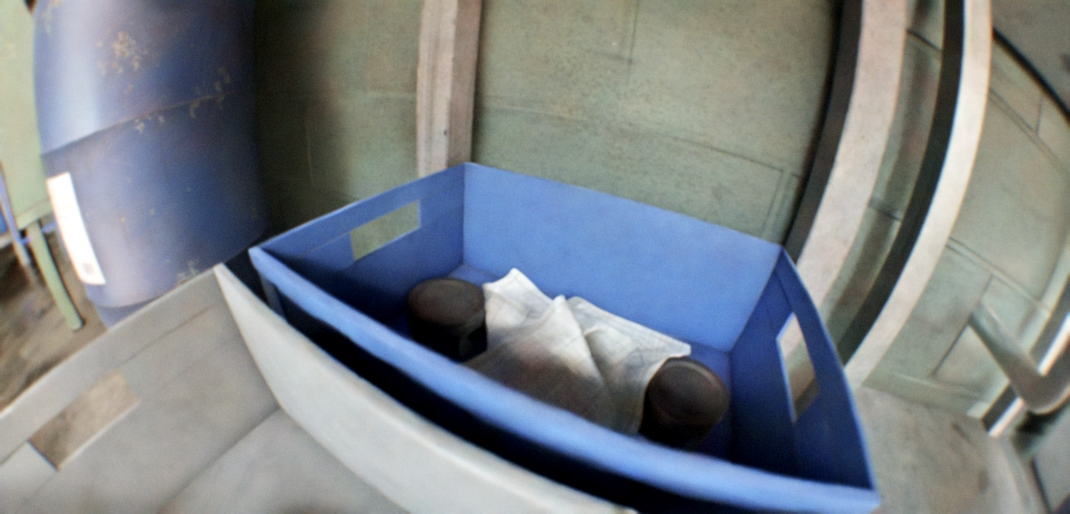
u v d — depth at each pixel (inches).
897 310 7.68
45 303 12.31
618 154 14.34
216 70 10.64
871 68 5.97
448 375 4.74
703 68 11.17
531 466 5.11
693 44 10.90
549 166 16.02
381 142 20.05
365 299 11.58
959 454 4.95
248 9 11.71
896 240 7.91
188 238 11.55
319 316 6.12
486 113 16.21
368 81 18.61
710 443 9.08
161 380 4.74
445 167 14.93
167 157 9.47
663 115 12.77
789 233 12.07
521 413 4.37
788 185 11.40
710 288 12.43
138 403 4.08
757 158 11.70
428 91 13.63
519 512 3.60
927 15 4.58
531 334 12.29
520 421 4.47
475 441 5.38
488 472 3.45
